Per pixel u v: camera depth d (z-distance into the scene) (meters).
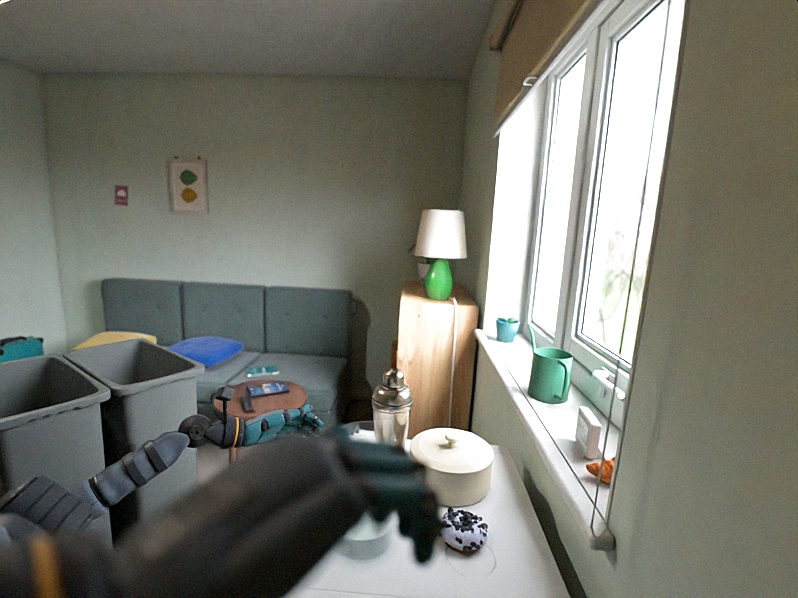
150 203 3.000
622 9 0.931
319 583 0.571
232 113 2.850
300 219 2.966
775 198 0.322
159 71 2.791
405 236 2.951
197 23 2.085
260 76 2.794
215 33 2.194
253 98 2.824
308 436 0.182
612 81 1.011
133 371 1.562
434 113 2.783
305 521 0.136
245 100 2.829
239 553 0.126
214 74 2.806
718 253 0.384
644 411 0.493
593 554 0.600
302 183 2.917
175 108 2.862
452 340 1.741
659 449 0.459
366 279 3.024
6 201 2.683
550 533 0.781
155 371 1.519
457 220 1.725
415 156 2.843
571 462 0.717
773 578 0.298
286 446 0.173
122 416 1.155
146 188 2.980
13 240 2.753
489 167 1.720
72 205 3.032
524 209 1.557
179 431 0.739
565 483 0.655
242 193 2.952
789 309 0.305
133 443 1.176
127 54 2.508
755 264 0.340
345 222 2.954
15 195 2.745
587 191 1.091
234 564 0.123
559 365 0.949
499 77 1.492
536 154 1.517
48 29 2.154
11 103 2.655
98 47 2.407
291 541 0.131
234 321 2.886
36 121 2.861
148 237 3.049
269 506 0.141
